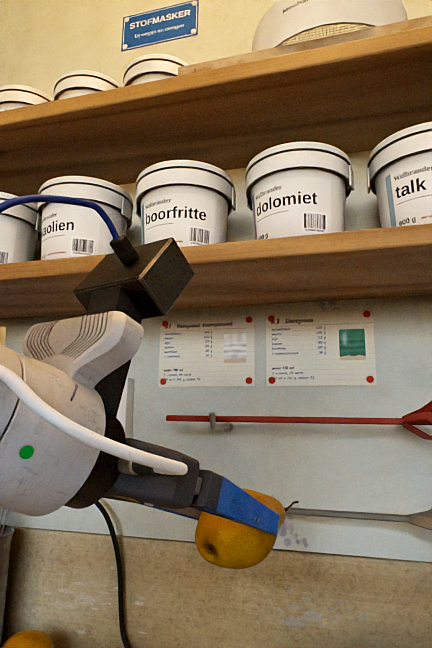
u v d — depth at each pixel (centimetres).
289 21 57.4
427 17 53.6
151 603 67.0
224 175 64.0
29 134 68.6
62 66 93.7
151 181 62.6
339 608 60.4
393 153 55.3
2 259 70.7
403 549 60.8
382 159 56.7
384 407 64.8
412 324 65.9
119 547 69.9
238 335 72.4
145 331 77.1
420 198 53.2
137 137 68.9
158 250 31.6
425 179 53.2
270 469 67.3
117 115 64.1
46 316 81.1
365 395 65.8
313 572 62.1
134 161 75.1
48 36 96.4
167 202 61.8
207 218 62.2
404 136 54.6
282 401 68.8
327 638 60.1
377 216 70.3
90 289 32.4
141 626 66.8
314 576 61.9
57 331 29.3
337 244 49.6
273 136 68.1
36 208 75.0
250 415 69.7
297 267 54.4
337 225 58.1
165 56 68.5
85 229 65.8
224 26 84.8
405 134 54.4
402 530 61.2
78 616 69.6
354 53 53.5
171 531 69.5
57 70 93.9
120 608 66.5
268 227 58.4
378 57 53.4
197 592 65.6
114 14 92.7
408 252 49.3
